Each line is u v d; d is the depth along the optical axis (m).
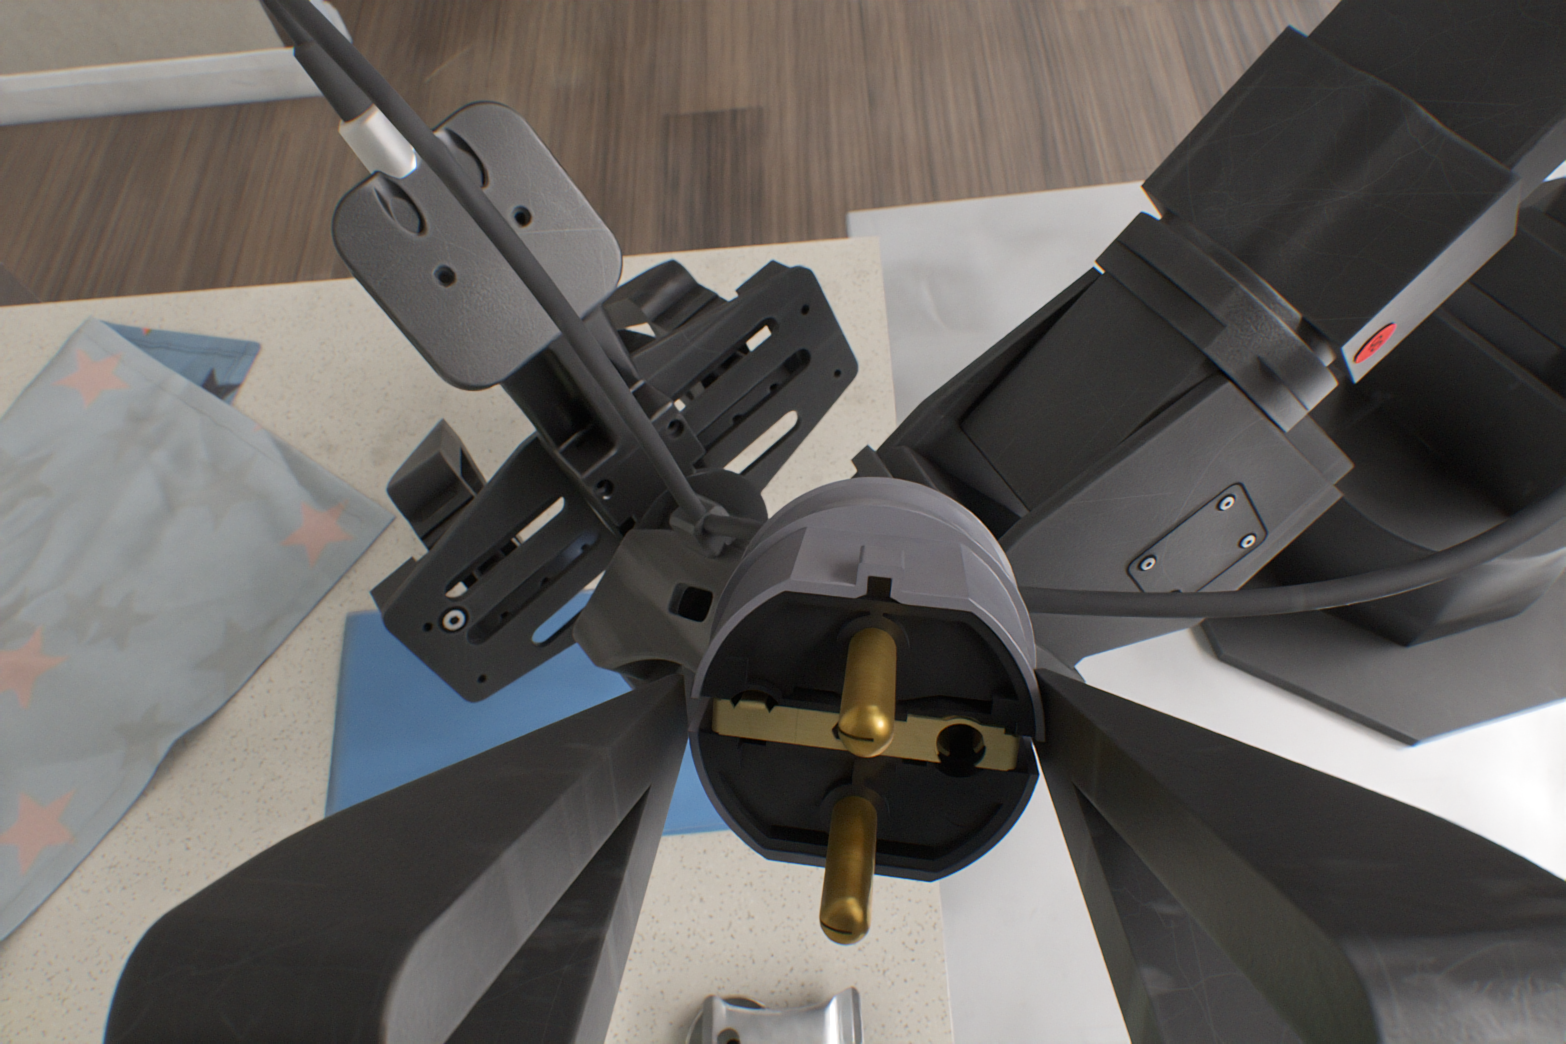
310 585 0.444
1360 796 0.091
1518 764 0.456
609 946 0.115
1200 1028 0.102
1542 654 0.468
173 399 0.497
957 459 0.219
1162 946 0.109
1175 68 1.823
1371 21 0.176
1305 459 0.198
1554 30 0.162
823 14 1.970
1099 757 0.114
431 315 0.219
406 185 0.215
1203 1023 0.102
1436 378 0.418
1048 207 0.628
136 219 1.872
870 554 0.134
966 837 0.141
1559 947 0.067
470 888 0.080
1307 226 0.174
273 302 0.523
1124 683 0.488
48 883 0.394
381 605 0.290
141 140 1.971
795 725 0.138
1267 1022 0.102
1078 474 0.187
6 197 1.930
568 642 0.310
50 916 0.389
